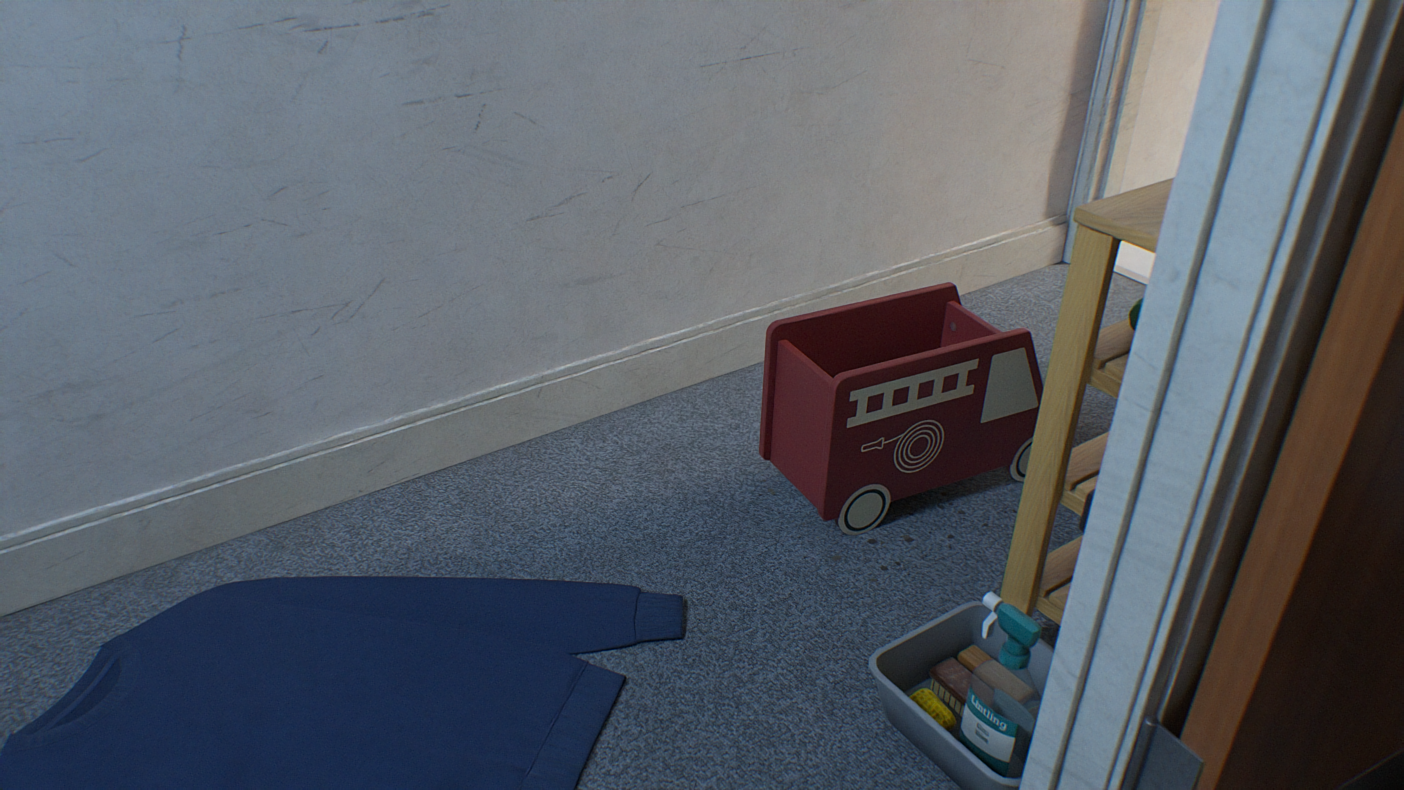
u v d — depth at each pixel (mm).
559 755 1346
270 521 1724
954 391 1681
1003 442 1794
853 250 2242
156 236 1457
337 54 1488
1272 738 969
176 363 1546
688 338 2073
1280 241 784
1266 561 856
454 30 1566
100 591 1595
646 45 1756
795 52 1934
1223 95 770
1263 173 773
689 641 1529
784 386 1727
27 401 1454
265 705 1399
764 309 2155
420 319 1738
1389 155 702
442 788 1297
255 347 1602
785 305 2184
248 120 1459
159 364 1533
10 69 1283
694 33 1798
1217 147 784
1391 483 840
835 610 1588
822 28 1945
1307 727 999
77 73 1323
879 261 2303
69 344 1453
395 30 1518
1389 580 930
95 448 1533
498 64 1626
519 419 1918
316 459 1723
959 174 2328
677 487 1839
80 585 1591
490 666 1466
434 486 1829
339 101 1517
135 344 1502
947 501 1818
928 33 2098
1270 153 765
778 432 1779
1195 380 864
